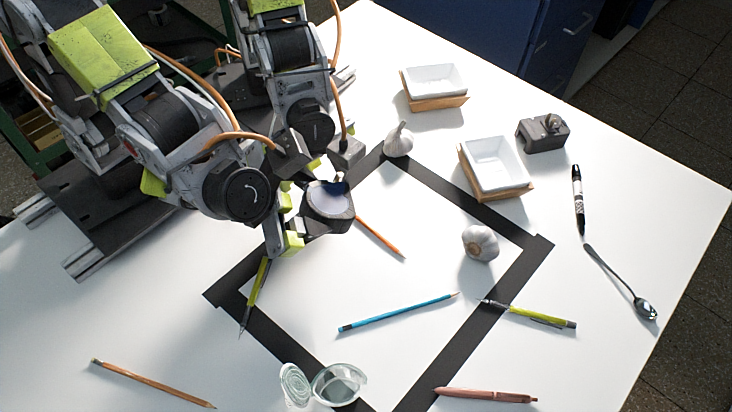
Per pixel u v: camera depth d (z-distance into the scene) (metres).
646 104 2.341
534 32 1.343
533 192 0.851
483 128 0.936
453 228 0.804
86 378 0.652
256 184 0.502
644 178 0.876
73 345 0.677
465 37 1.493
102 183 0.728
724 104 2.358
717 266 1.840
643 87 2.411
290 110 0.650
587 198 0.847
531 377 0.669
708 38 2.660
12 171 2.009
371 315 0.714
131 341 0.682
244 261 0.759
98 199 0.763
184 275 0.743
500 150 0.864
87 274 0.731
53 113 0.669
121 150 0.734
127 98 0.487
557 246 0.790
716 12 2.807
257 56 0.634
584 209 0.833
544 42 1.414
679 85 2.428
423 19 1.566
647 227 0.816
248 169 0.493
